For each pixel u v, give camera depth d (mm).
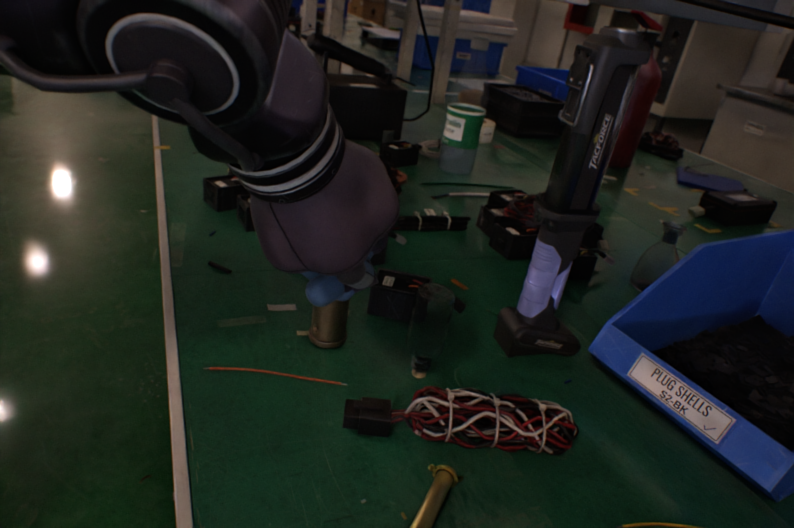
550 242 579
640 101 1338
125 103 4248
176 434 473
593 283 832
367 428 497
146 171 3106
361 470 467
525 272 832
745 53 3589
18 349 1708
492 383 591
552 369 627
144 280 2137
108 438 1457
